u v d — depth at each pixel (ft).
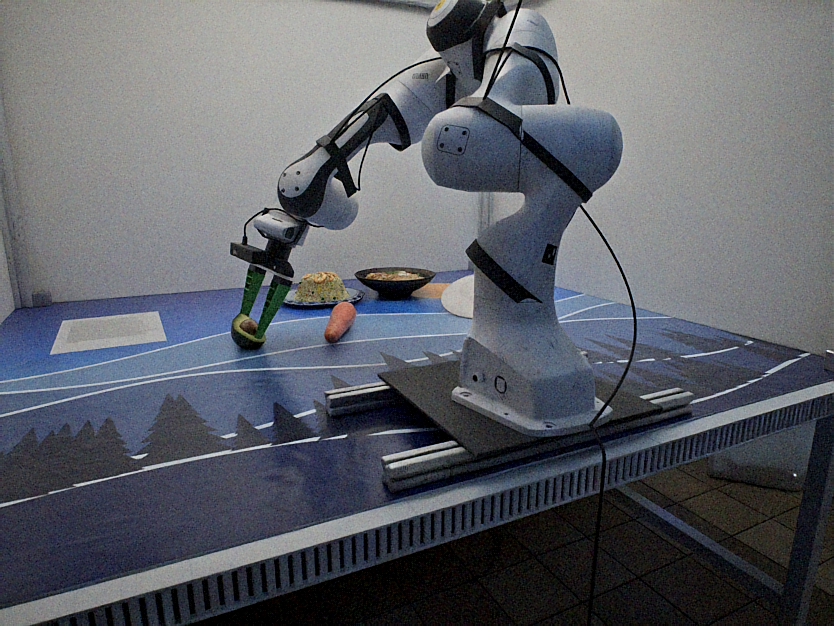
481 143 2.204
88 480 2.026
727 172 3.937
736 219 3.914
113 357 3.429
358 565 1.787
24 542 1.674
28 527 1.747
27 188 4.666
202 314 4.528
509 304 2.340
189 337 3.870
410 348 3.636
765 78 3.626
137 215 5.085
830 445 3.356
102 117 4.798
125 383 2.994
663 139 4.391
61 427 2.458
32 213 4.720
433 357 3.454
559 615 4.495
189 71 5.021
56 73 4.585
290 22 5.313
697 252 4.224
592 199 5.160
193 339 3.822
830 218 3.366
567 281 5.591
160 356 3.453
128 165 4.966
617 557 5.192
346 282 5.948
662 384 3.006
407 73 3.273
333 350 3.588
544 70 2.436
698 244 4.209
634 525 5.676
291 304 4.717
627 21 4.581
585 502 6.085
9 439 2.340
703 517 5.807
